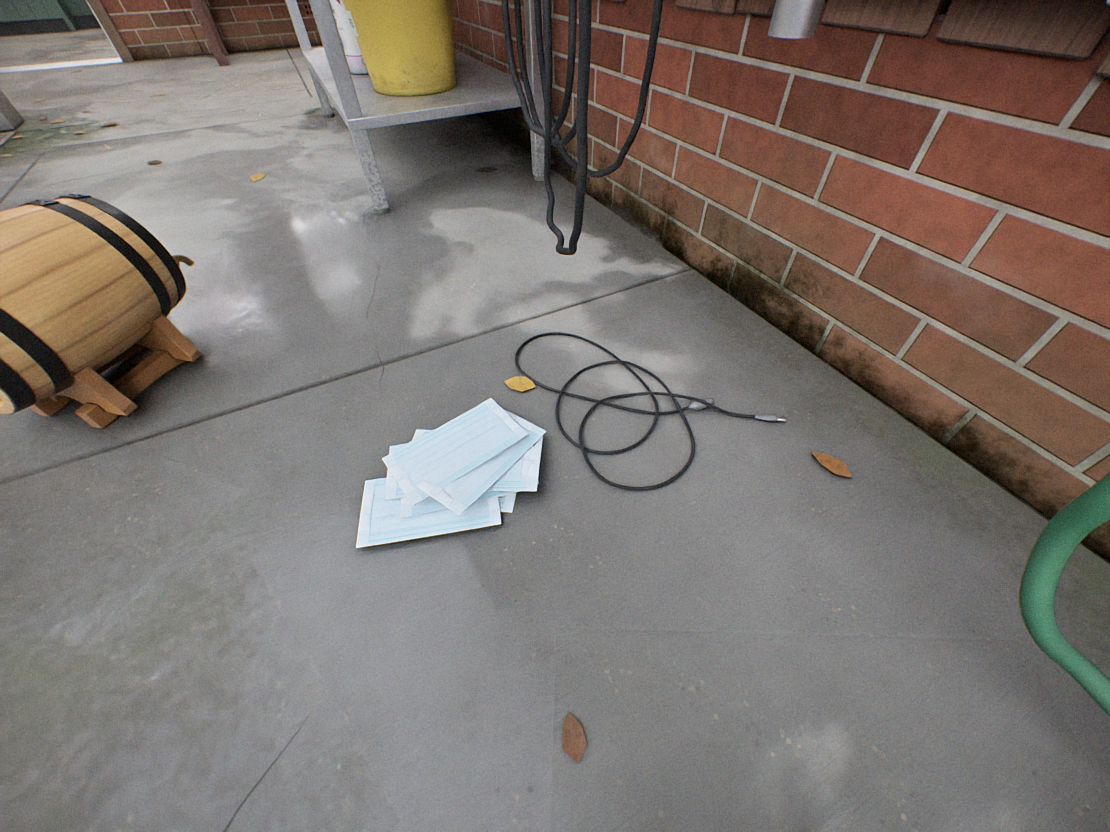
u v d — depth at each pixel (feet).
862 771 1.291
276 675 1.479
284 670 1.489
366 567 1.729
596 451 2.082
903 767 1.296
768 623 1.570
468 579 1.691
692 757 1.318
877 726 1.363
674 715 1.389
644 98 2.231
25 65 8.999
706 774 1.291
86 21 12.766
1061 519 0.961
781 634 1.545
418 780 1.290
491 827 1.220
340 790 1.277
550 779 1.287
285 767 1.314
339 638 1.555
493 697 1.428
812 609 1.600
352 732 1.370
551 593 1.651
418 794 1.269
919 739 1.340
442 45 3.744
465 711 1.403
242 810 1.250
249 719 1.396
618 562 1.729
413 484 1.846
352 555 1.763
